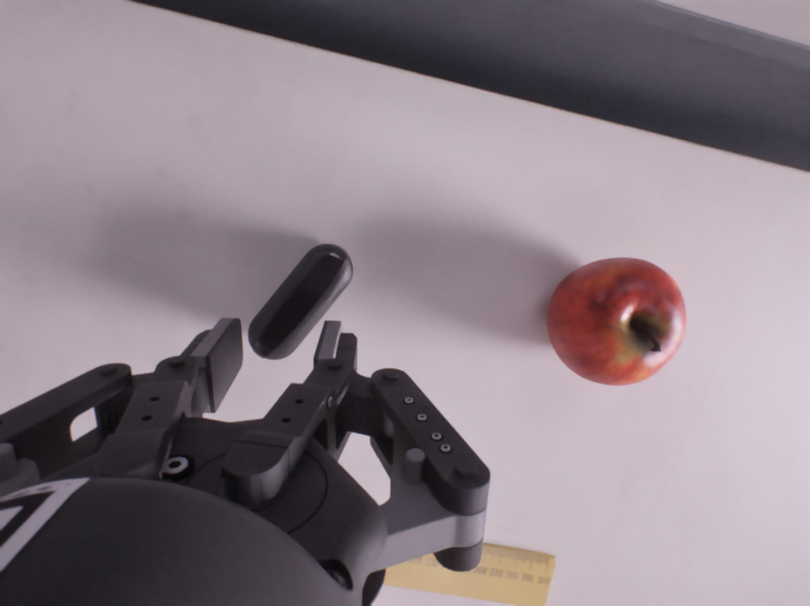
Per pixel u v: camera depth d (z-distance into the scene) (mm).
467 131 283
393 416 143
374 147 277
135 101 261
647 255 302
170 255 270
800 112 343
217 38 263
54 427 135
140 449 110
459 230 287
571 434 306
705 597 327
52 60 255
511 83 397
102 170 262
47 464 135
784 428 323
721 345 312
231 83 266
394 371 160
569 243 295
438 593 305
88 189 262
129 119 262
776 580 332
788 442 324
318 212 277
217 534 72
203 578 66
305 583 77
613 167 294
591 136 291
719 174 302
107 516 69
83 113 259
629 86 358
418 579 299
